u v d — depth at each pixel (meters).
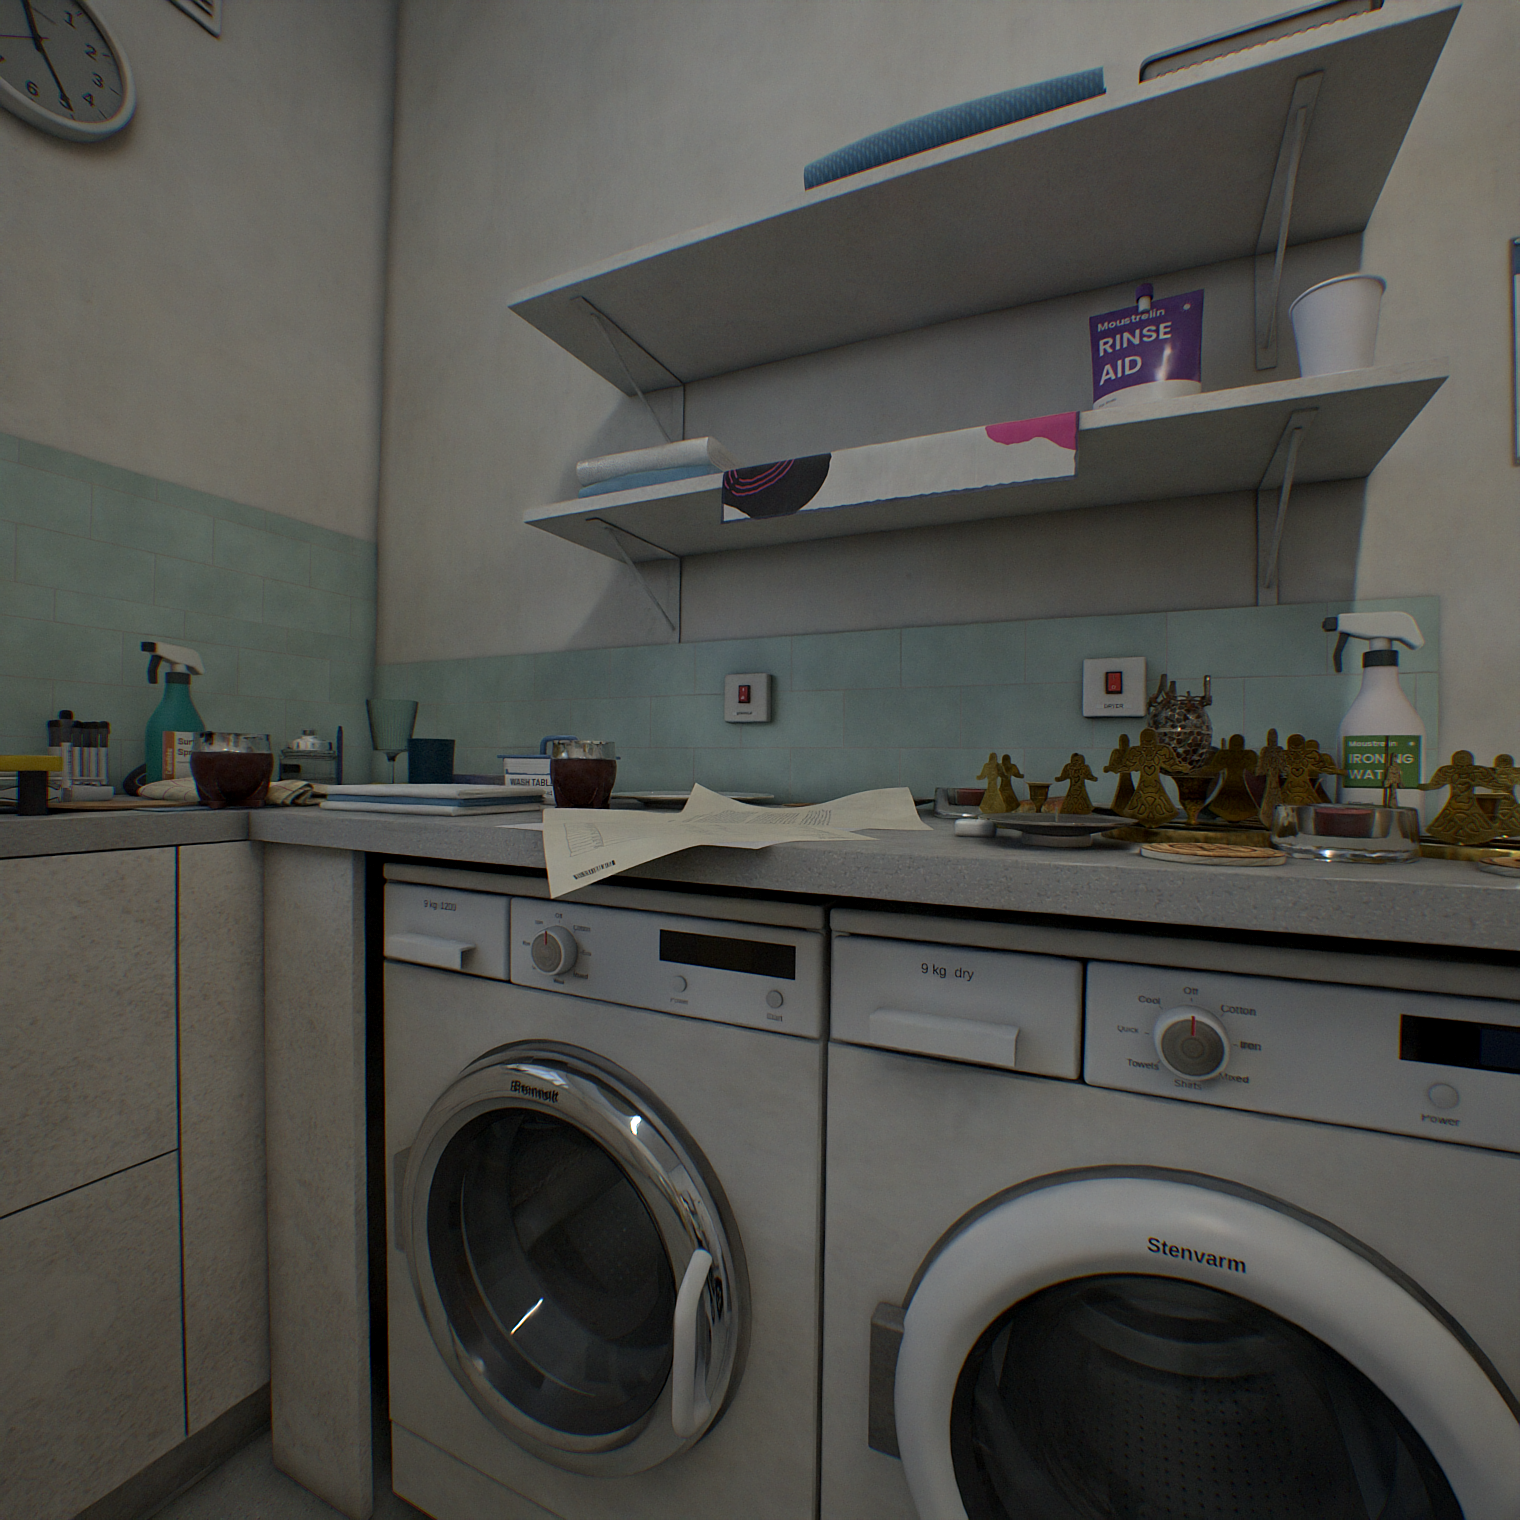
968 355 1.190
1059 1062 0.583
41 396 1.204
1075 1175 0.589
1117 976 0.566
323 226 1.638
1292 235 0.977
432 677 1.692
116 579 1.303
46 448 1.207
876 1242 0.650
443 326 1.699
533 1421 0.764
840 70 1.284
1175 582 1.064
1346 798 0.852
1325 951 0.515
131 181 1.306
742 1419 0.705
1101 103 0.800
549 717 1.543
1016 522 1.158
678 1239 0.681
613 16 1.498
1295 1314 0.481
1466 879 0.457
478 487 1.645
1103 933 0.575
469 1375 0.798
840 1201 0.665
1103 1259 0.529
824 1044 0.679
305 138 1.592
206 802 0.975
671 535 1.284
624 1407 0.732
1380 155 0.840
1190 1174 0.554
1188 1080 0.545
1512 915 0.424
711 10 1.398
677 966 0.732
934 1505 0.578
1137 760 0.694
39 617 1.205
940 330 1.209
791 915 0.683
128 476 1.315
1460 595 0.924
